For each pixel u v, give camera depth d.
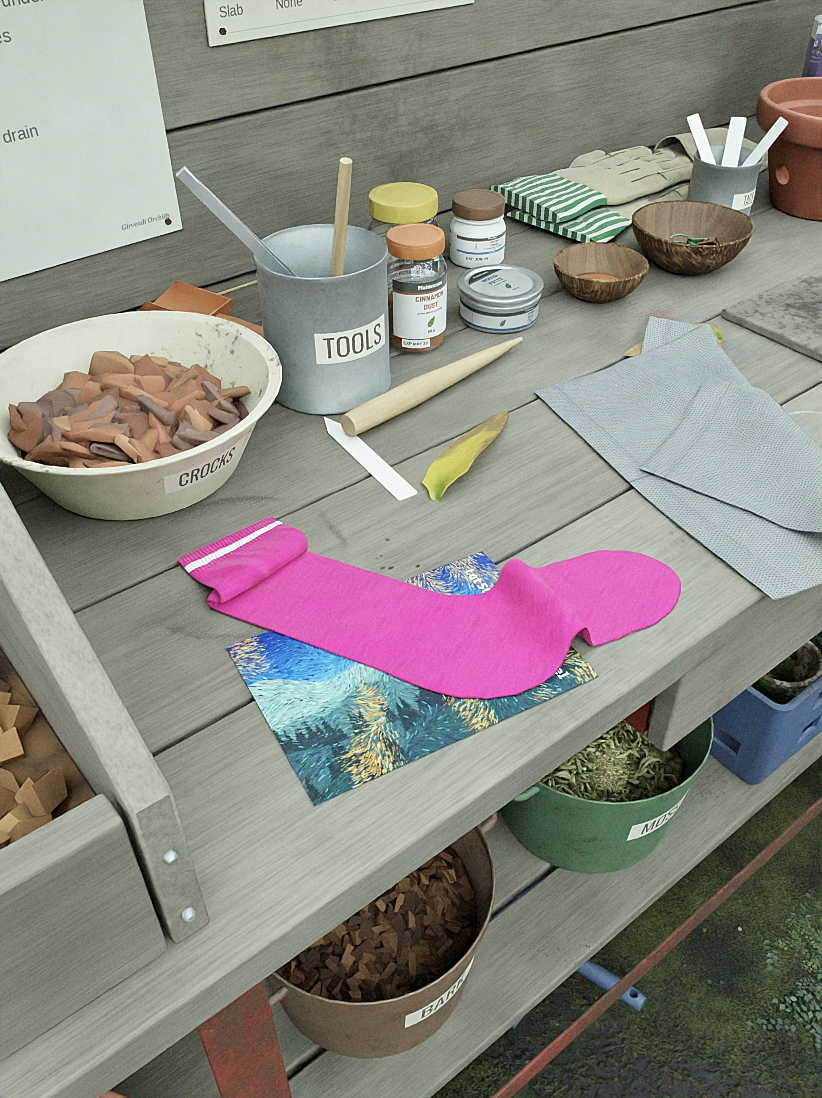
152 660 0.557
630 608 0.583
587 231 0.998
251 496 0.678
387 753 0.503
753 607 0.597
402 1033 0.903
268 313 0.723
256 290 0.932
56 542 0.640
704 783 1.195
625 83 1.150
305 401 0.753
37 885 0.345
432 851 0.484
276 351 0.739
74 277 0.843
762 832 1.446
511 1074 1.186
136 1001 0.406
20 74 0.730
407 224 0.800
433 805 0.480
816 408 0.760
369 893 0.464
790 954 1.300
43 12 0.718
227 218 0.693
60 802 0.410
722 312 0.876
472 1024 0.972
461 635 0.566
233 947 0.424
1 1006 0.368
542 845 1.086
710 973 1.281
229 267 0.936
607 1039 1.217
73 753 0.427
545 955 1.027
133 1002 0.406
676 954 1.302
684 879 1.388
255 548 0.618
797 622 0.702
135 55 0.776
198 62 0.815
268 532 0.635
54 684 0.377
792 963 1.290
